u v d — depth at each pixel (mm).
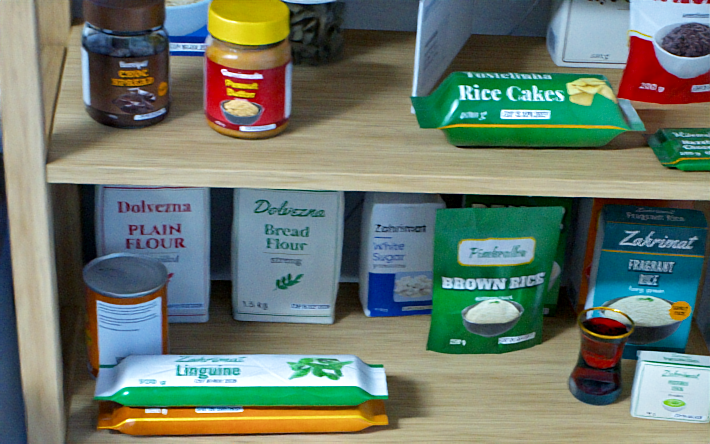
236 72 1431
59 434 1561
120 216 1693
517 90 1470
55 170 1402
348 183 1443
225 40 1420
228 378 1601
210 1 1585
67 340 1774
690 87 1618
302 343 1779
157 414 1597
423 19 1506
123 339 1639
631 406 1720
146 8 1411
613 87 1650
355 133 1506
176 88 1550
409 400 1707
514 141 1492
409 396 1714
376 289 1811
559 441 1672
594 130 1494
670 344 1803
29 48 1333
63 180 1408
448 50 1639
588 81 1490
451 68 1652
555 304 1862
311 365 1631
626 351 1806
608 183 1476
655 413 1716
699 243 1730
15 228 1427
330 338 1792
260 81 1438
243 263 1756
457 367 1768
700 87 1621
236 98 1445
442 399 1715
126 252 1676
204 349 1751
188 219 1710
